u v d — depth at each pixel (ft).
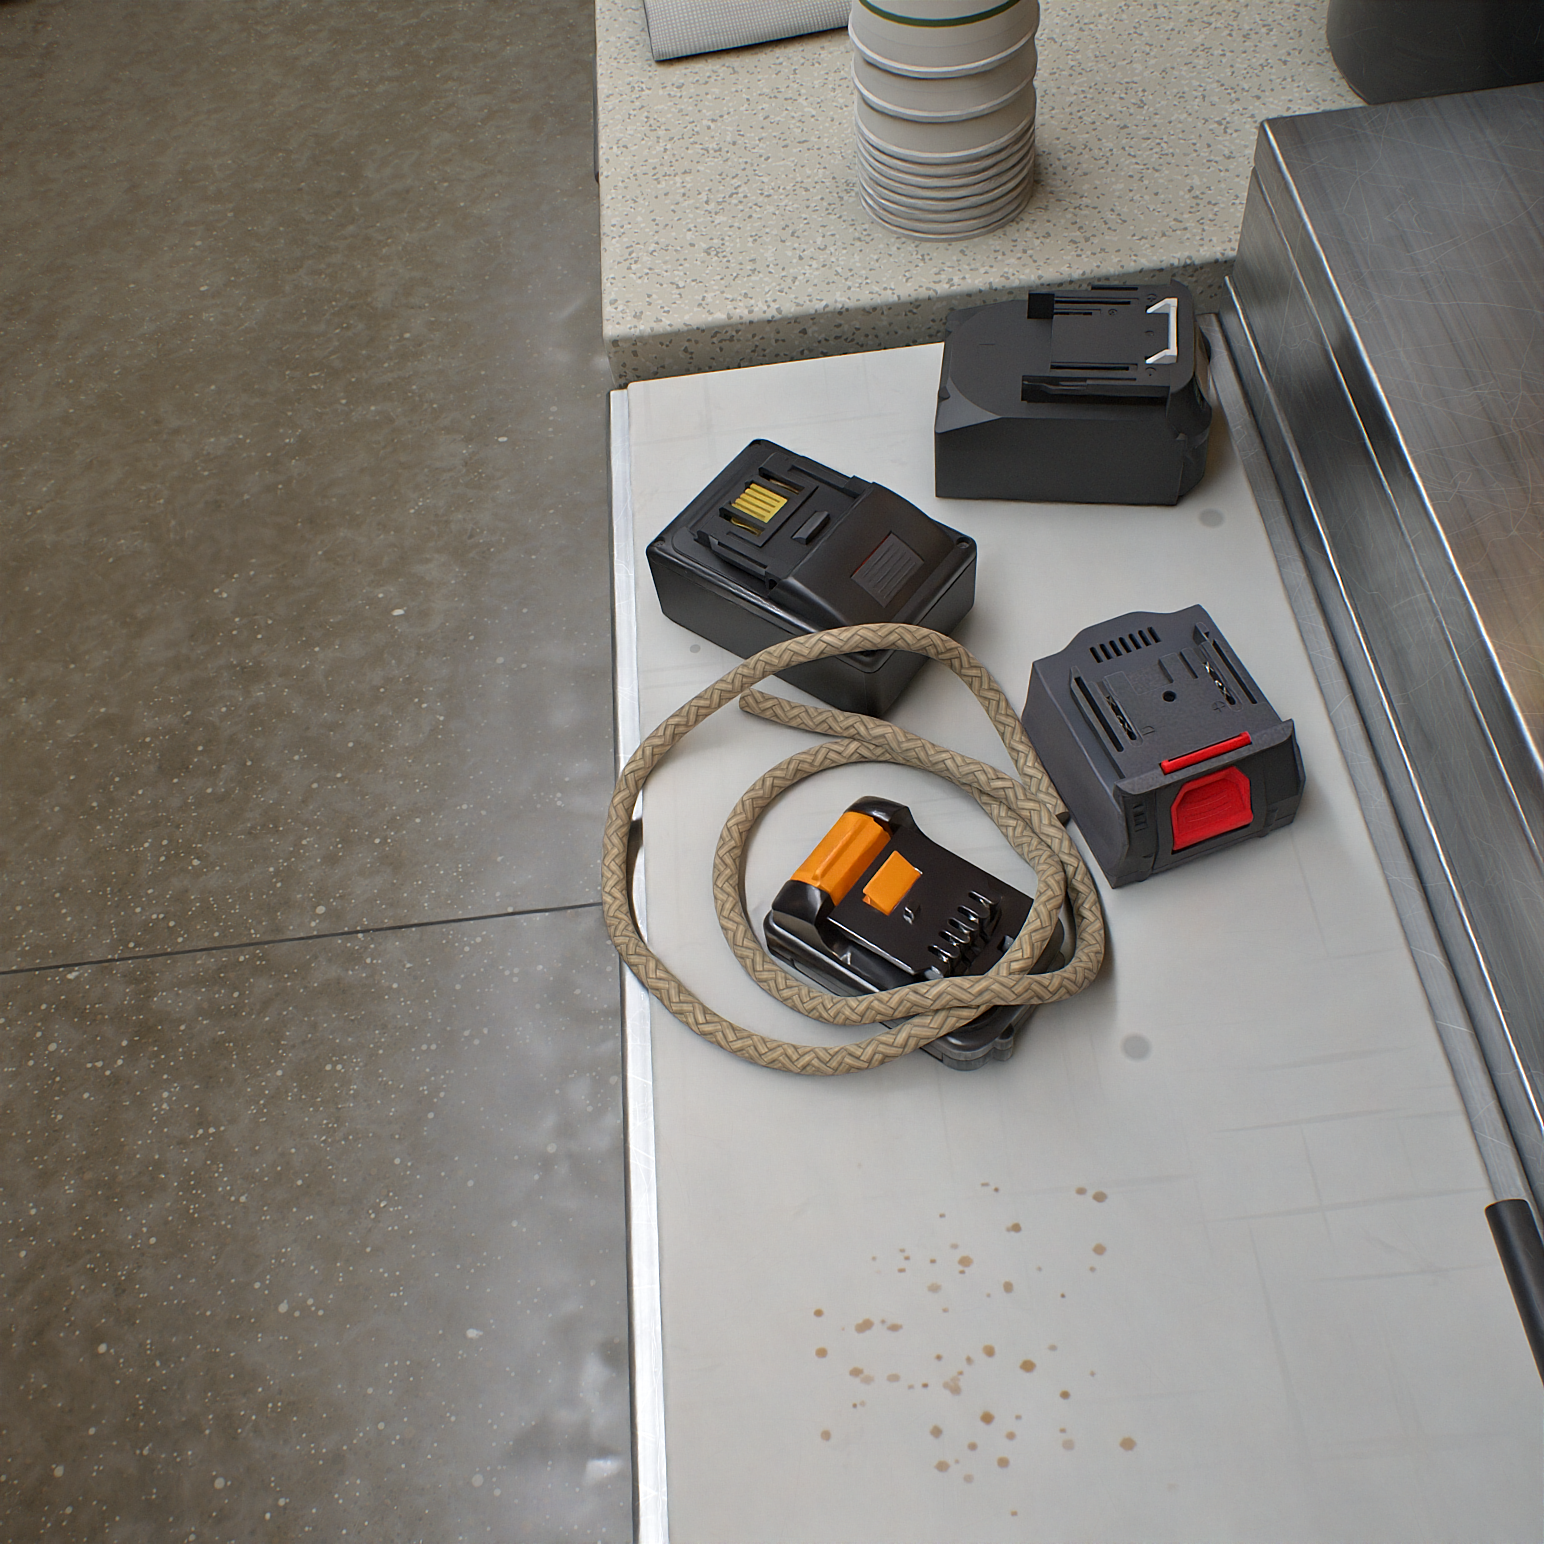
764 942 1.880
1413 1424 1.517
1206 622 1.902
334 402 6.960
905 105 2.374
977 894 1.752
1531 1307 1.392
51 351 7.356
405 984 5.288
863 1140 1.731
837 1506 1.527
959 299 2.506
